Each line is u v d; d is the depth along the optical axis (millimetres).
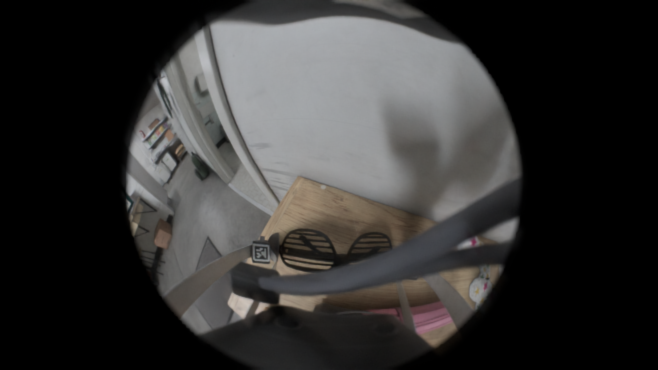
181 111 249
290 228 164
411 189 131
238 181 989
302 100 103
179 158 1631
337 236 155
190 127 393
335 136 127
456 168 71
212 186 979
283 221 171
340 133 121
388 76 54
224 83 94
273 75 83
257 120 149
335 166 164
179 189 1014
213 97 109
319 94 92
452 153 65
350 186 184
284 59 64
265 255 95
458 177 74
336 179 186
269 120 142
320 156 161
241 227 725
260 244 97
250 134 184
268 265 130
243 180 992
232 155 1267
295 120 128
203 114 605
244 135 194
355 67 59
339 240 152
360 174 156
